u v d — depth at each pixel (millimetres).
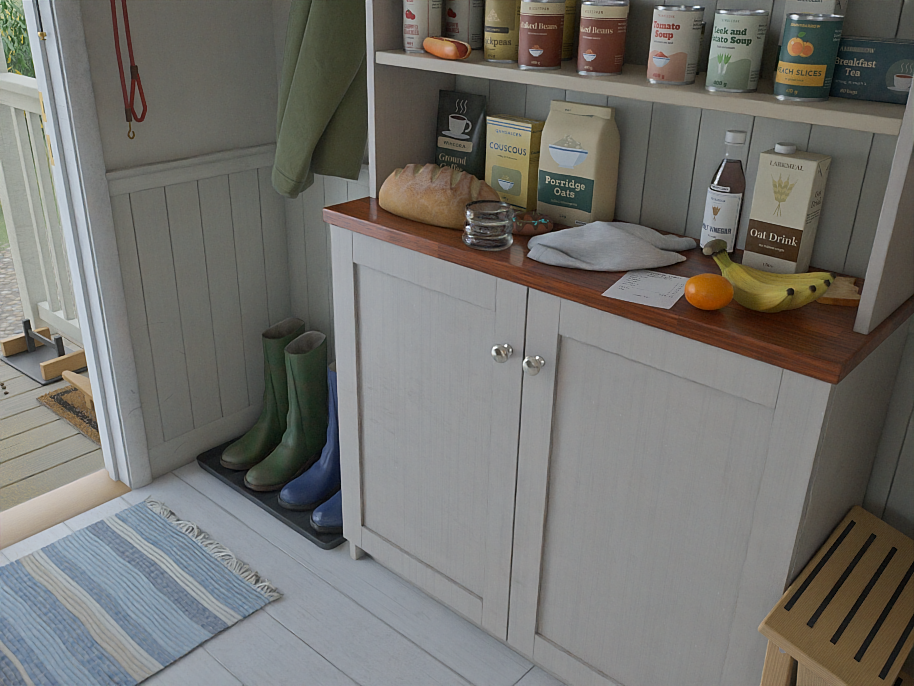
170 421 2341
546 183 1602
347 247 1687
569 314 1363
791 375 1141
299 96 1875
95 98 1933
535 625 1651
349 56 1858
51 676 1702
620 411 1363
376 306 1694
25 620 1840
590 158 1532
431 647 1805
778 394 1163
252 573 1981
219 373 2419
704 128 1484
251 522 2183
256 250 2391
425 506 1784
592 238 1383
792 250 1346
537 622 1653
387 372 1734
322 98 1864
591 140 1522
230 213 2289
